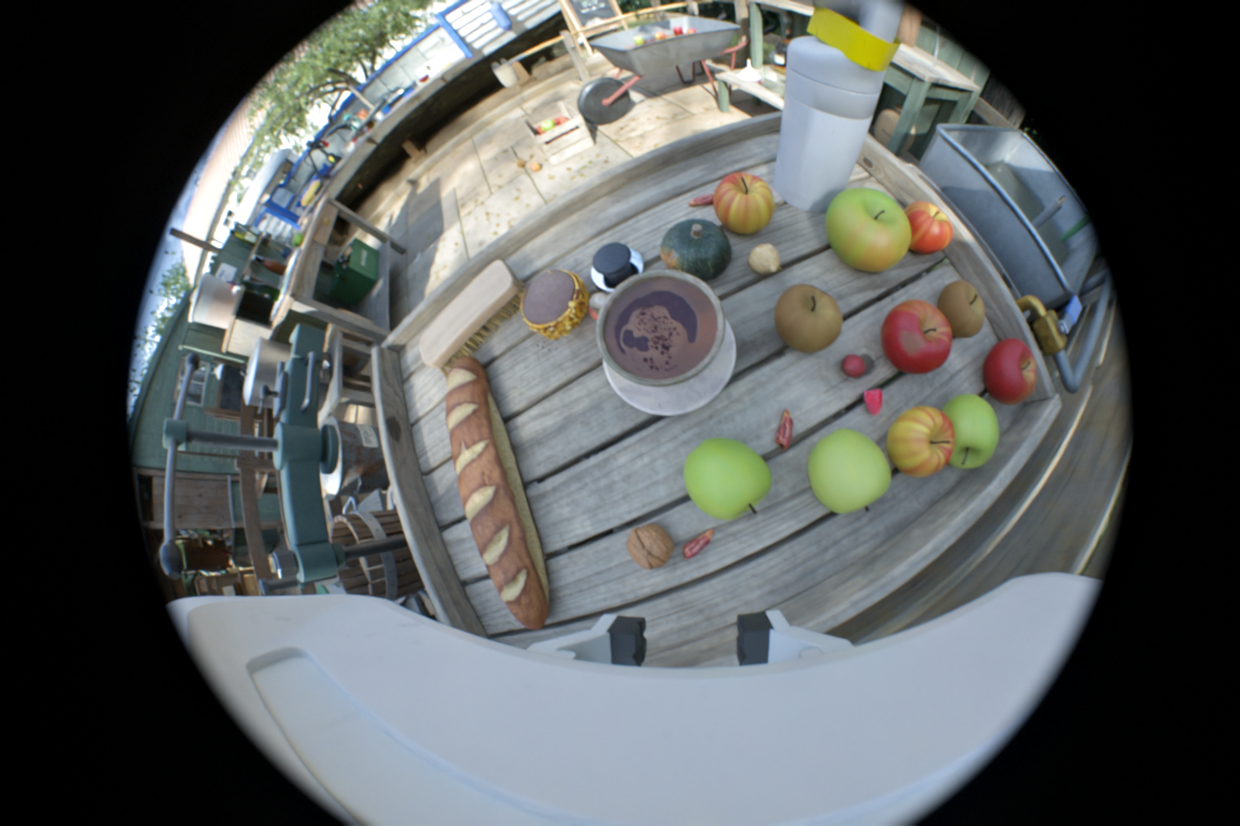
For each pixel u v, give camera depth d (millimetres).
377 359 358
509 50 1365
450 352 330
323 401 1026
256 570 553
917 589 191
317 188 1301
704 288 213
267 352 687
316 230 937
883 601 216
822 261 263
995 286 159
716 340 207
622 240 326
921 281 227
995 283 157
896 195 234
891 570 170
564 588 291
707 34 744
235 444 186
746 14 702
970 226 298
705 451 227
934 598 168
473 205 1662
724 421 273
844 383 246
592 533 291
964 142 238
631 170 313
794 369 261
